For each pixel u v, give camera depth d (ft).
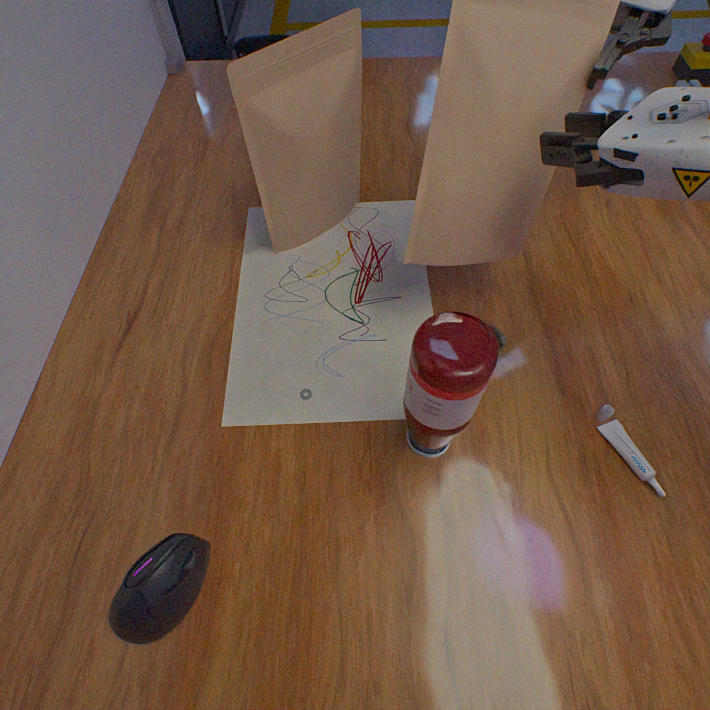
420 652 1.559
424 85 3.379
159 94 3.408
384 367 2.141
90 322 2.324
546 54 1.525
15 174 2.014
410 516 1.791
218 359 2.189
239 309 2.340
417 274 2.429
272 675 1.536
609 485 1.832
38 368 2.159
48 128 2.222
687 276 2.377
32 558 1.748
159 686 1.529
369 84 3.406
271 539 1.761
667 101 1.273
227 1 8.575
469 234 1.813
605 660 1.534
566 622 1.593
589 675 1.514
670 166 1.160
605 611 1.607
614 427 1.937
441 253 1.839
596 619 1.595
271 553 1.735
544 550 1.714
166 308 2.357
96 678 1.546
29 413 2.067
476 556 1.710
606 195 2.711
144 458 1.943
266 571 1.703
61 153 2.316
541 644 1.561
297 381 2.114
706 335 2.186
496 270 2.430
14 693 1.531
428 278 2.414
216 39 7.894
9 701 1.520
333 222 2.596
